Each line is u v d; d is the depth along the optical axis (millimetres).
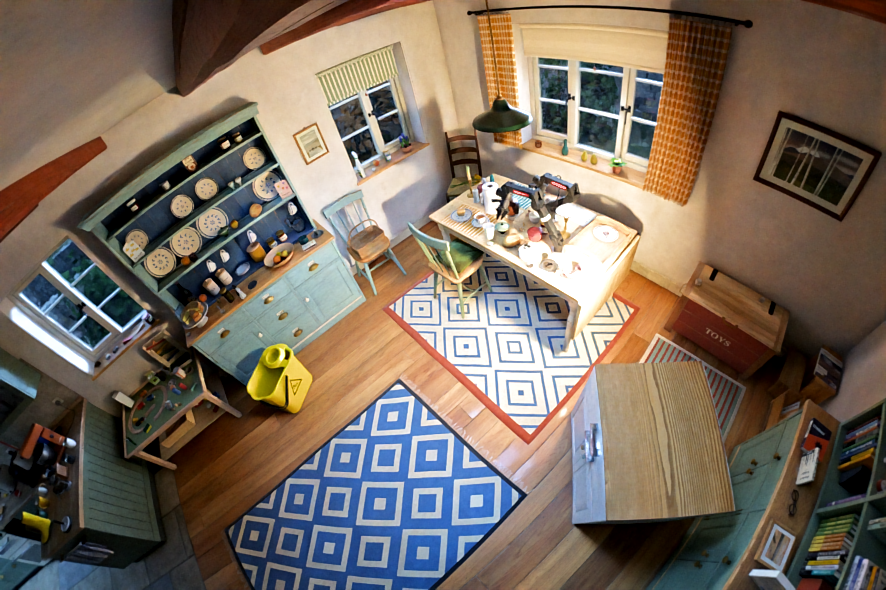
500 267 3154
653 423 1245
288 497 2144
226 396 2918
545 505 1760
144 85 750
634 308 2478
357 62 2484
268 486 2233
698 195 1809
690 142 1563
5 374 1399
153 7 219
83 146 1165
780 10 748
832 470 743
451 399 2409
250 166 2291
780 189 1275
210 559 1876
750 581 674
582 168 2531
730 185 1567
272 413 2679
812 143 988
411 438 2273
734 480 1279
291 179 2613
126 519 1748
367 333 3025
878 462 508
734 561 797
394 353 2808
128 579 1764
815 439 857
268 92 2101
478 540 1717
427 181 3590
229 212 2396
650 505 1034
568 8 1652
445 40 2665
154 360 2522
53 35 131
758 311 1651
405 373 2653
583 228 2187
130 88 635
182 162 1960
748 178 1436
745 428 1603
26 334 1603
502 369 2459
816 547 590
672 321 2159
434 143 3360
